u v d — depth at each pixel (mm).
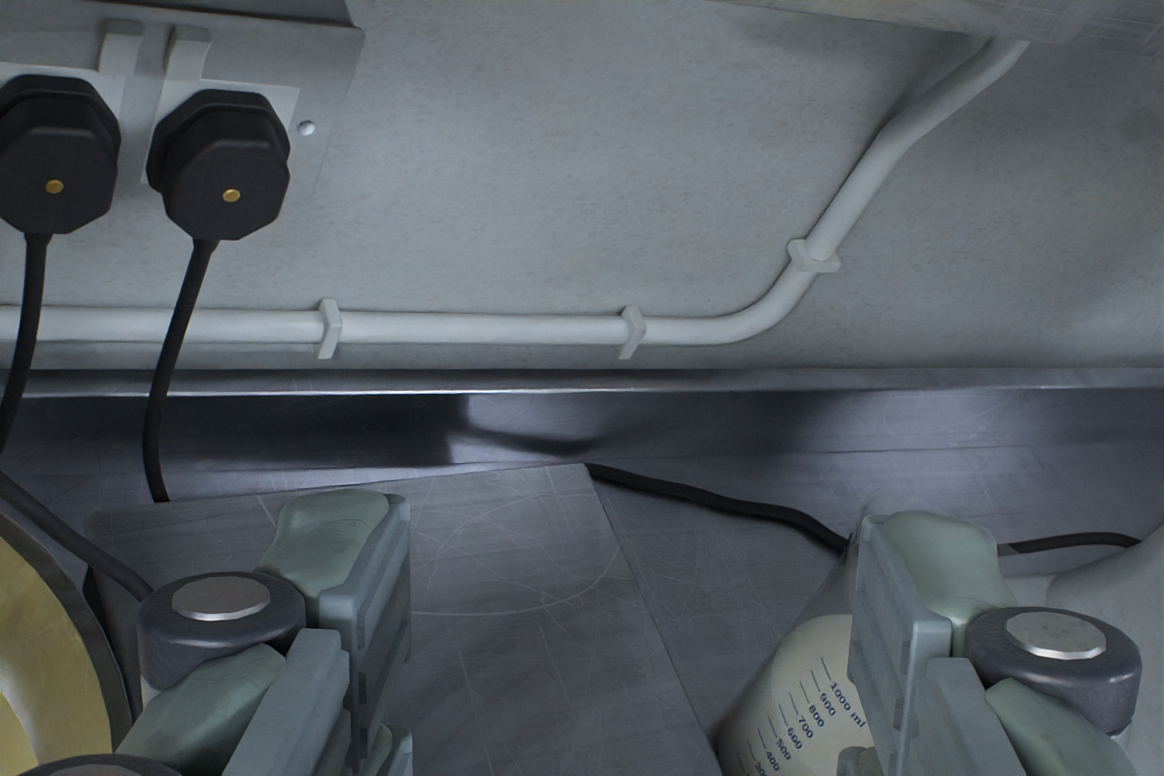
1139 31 410
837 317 857
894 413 901
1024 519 948
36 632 584
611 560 723
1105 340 967
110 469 727
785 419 871
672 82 666
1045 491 970
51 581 568
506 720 653
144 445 670
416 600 671
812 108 706
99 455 716
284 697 126
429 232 701
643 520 835
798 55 674
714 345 818
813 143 727
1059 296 907
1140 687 790
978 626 139
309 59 543
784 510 868
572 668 681
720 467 879
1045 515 957
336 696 134
